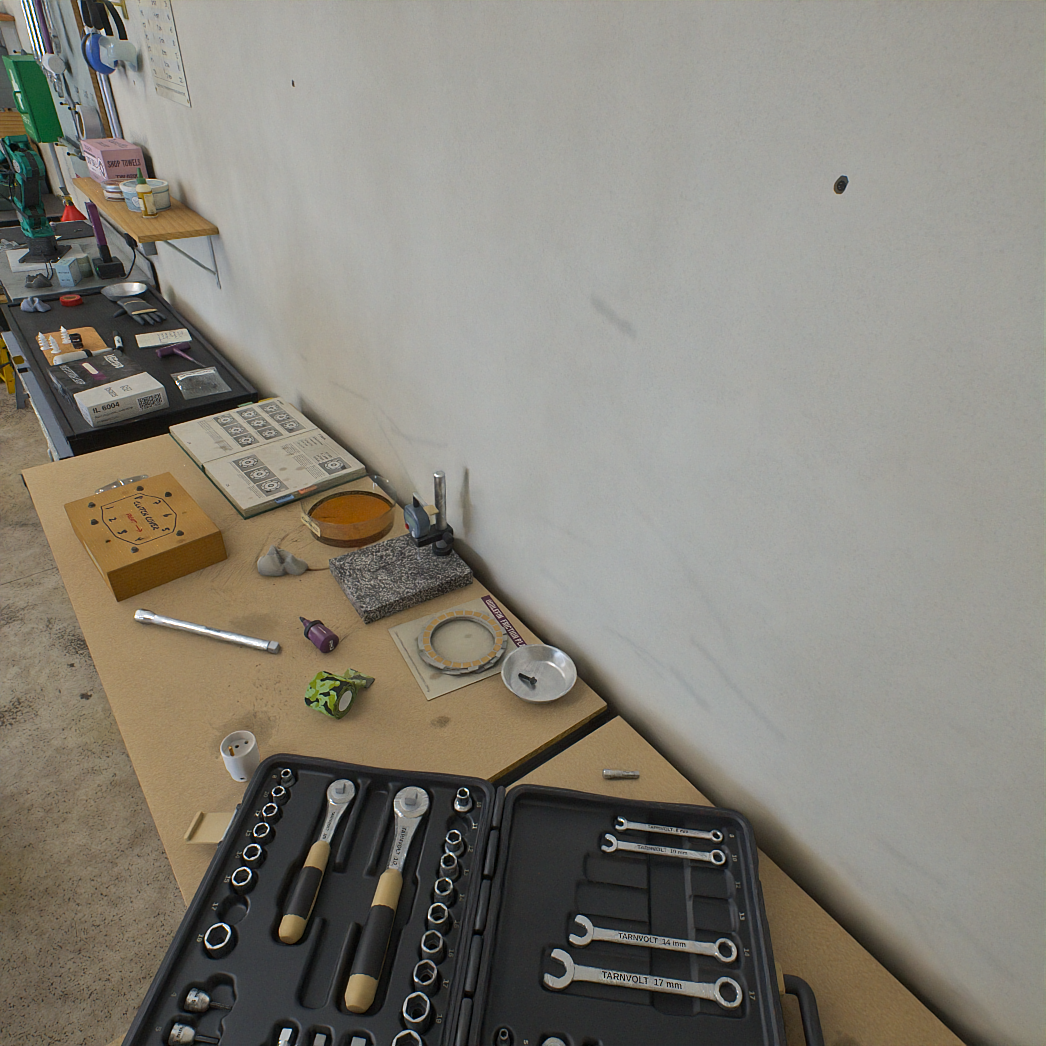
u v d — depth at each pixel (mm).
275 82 1338
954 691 646
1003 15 461
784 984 750
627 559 964
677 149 689
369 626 1193
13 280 2575
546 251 889
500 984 742
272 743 999
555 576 1126
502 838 852
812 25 555
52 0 2405
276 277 1676
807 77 571
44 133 3070
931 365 568
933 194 527
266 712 1041
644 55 684
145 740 992
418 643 1148
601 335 860
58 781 1923
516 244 931
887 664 693
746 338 698
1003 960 699
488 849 836
